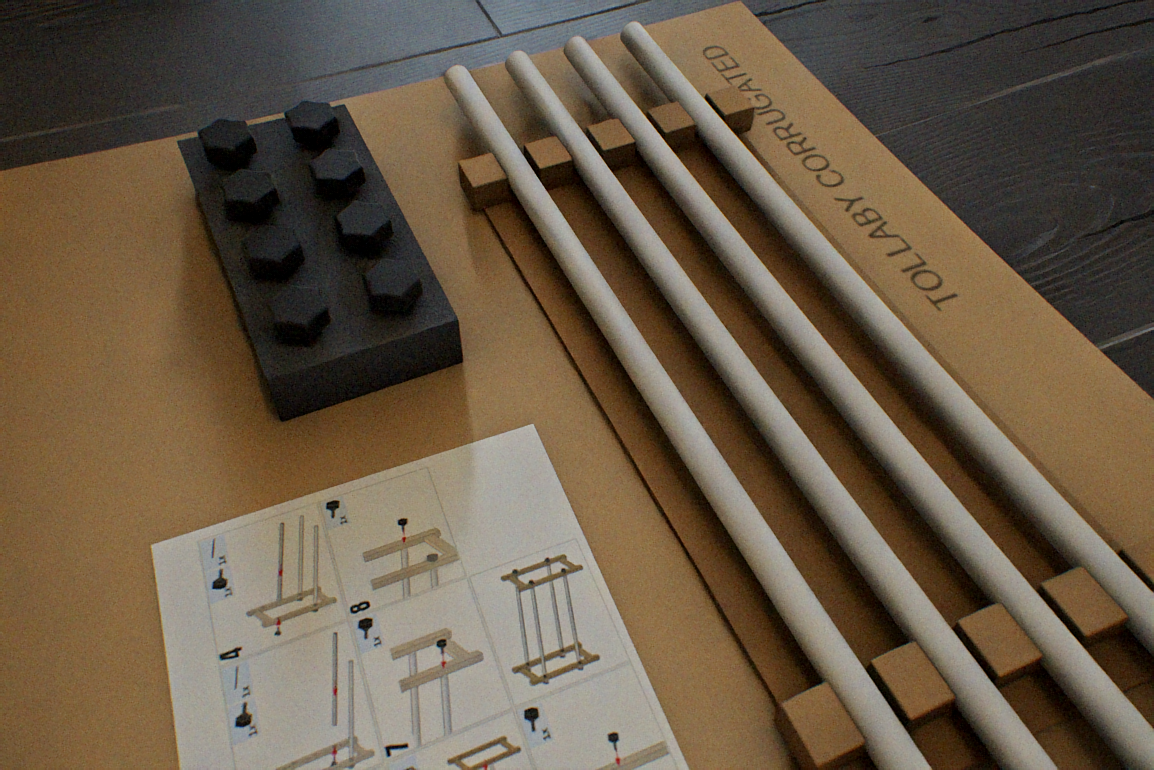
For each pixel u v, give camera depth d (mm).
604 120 631
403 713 393
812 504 438
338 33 689
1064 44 701
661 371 472
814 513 451
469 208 577
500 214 569
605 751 386
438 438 475
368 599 422
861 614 421
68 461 462
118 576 428
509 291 536
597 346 509
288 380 459
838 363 477
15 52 658
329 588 425
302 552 435
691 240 560
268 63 665
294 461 465
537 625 417
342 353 463
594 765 383
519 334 517
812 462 440
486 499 454
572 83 654
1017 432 488
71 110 626
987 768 389
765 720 396
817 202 588
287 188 533
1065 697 404
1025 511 440
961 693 382
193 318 517
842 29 710
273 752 384
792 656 409
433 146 610
